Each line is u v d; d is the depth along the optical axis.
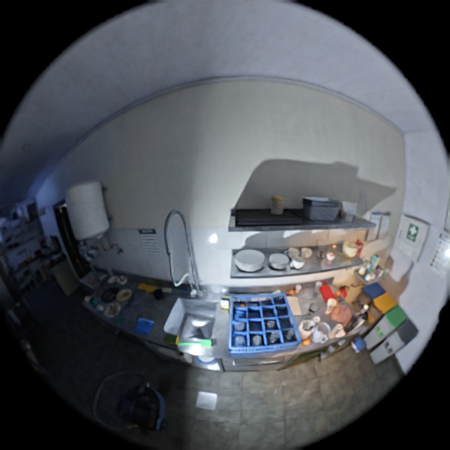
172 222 1.064
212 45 0.285
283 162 0.812
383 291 0.814
